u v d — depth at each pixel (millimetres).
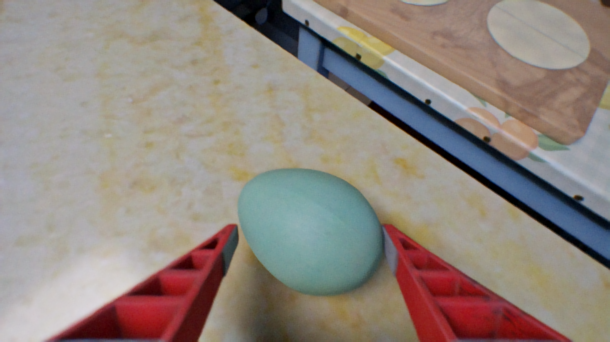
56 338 86
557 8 420
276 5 1551
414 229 196
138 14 263
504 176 417
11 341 153
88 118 213
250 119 224
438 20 389
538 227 204
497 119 347
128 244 178
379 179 210
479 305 100
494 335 104
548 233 202
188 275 115
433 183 212
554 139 338
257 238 142
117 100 222
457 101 356
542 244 199
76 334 90
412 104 438
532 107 335
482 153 415
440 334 90
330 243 130
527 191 409
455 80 363
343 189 144
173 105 224
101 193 190
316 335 165
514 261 192
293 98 236
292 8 425
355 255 133
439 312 96
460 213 204
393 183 210
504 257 193
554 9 413
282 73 247
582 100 346
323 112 232
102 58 238
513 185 417
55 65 231
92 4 264
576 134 323
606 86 360
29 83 222
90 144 204
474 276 186
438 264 125
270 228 137
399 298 176
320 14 405
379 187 208
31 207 183
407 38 370
